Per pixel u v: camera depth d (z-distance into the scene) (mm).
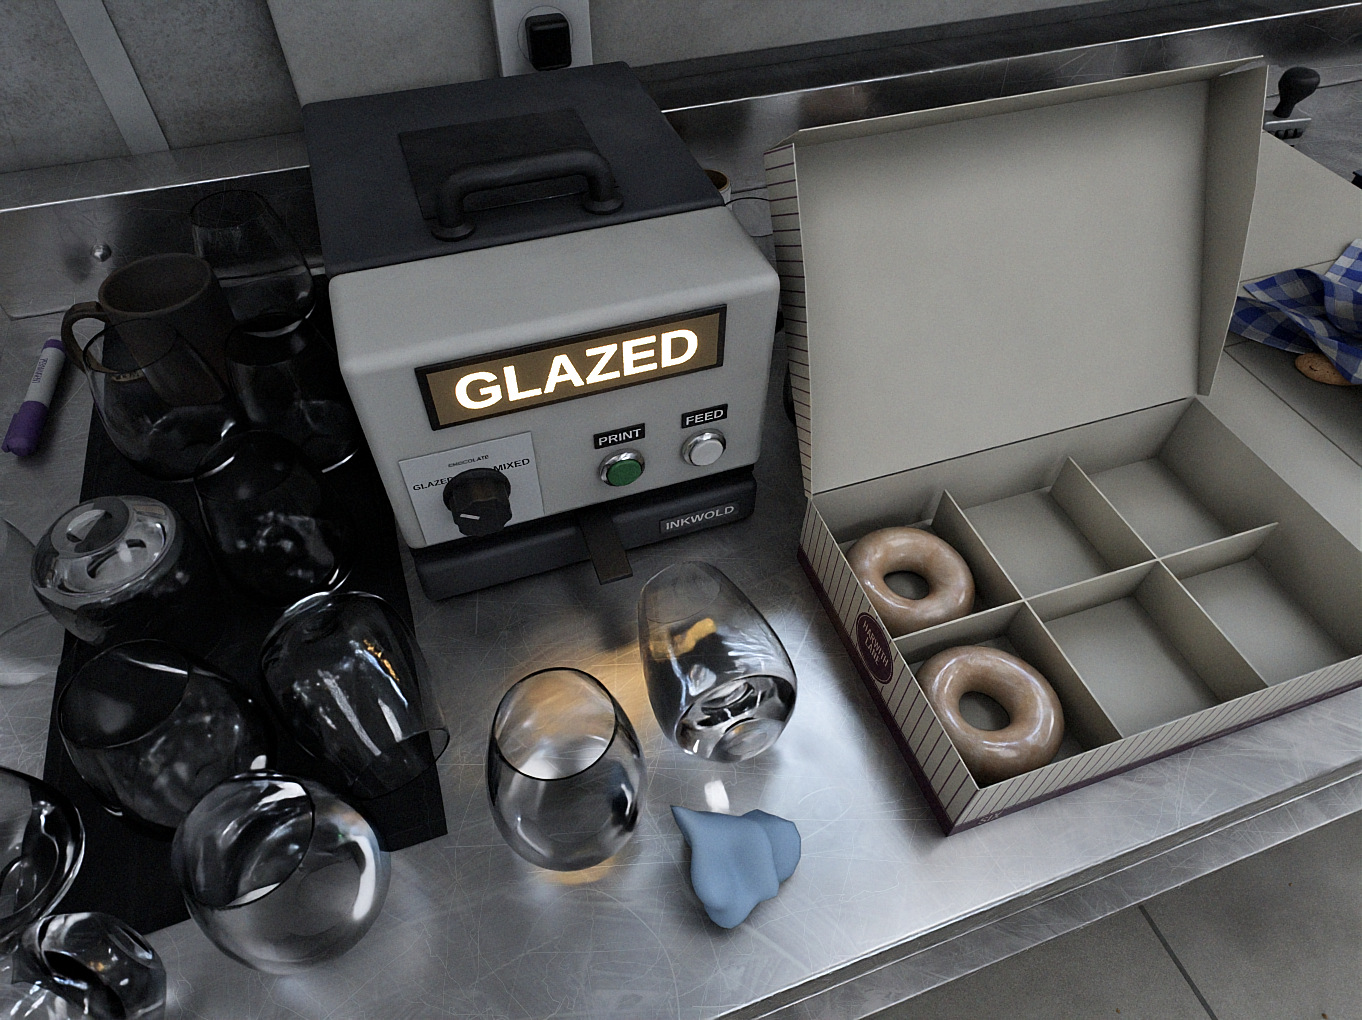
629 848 483
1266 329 713
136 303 685
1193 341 618
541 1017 429
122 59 724
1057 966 1262
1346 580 555
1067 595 557
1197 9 1023
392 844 481
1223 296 592
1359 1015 1227
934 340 559
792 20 851
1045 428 603
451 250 490
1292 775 515
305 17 713
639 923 458
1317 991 1246
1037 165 545
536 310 450
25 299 774
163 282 693
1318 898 1328
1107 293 586
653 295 460
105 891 465
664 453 545
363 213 510
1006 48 947
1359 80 1135
